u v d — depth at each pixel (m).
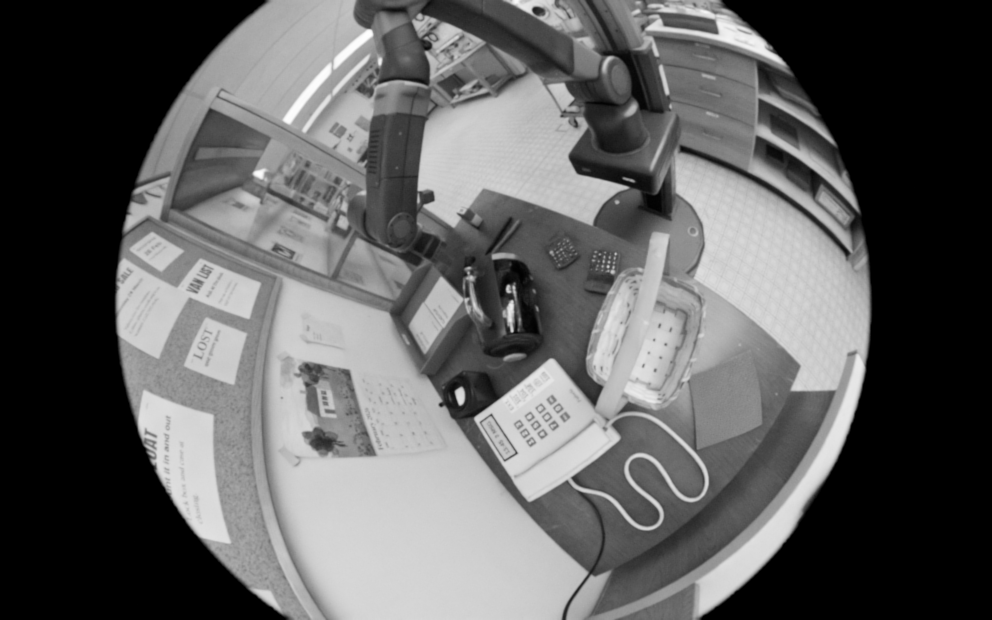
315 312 0.549
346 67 2.025
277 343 0.359
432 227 0.799
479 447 0.499
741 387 0.224
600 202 1.303
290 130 0.342
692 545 0.131
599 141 0.448
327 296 0.660
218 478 0.071
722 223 0.799
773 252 0.568
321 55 0.997
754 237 0.659
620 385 0.185
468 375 0.492
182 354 0.120
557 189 1.535
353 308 0.723
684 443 0.259
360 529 0.182
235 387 0.196
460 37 1.989
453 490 0.357
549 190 1.576
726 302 0.283
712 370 0.270
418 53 0.154
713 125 0.593
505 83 2.856
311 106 2.136
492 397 0.503
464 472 0.420
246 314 0.316
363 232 0.310
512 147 2.020
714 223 0.832
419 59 0.160
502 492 0.414
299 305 0.514
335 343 0.510
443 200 2.425
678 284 0.263
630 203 0.933
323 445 0.267
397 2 0.081
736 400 0.223
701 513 0.193
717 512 0.153
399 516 0.243
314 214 1.178
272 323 0.385
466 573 0.187
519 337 0.399
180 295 0.155
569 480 0.347
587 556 0.255
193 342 0.154
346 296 0.731
